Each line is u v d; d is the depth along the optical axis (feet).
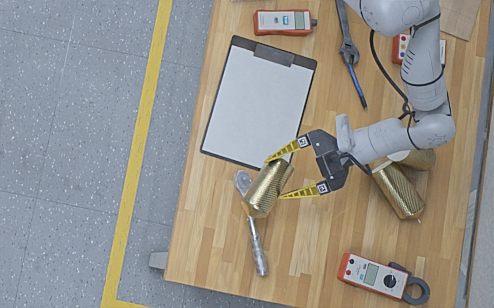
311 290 5.270
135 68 8.416
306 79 5.475
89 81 8.402
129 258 8.117
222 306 8.029
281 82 5.475
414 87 3.897
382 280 5.155
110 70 8.417
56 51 8.458
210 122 5.441
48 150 8.299
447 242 5.302
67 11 8.523
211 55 5.524
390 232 5.319
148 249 8.128
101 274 8.097
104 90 8.385
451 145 5.402
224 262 5.308
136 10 8.512
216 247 5.324
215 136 5.425
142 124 8.321
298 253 5.309
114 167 8.260
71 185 8.239
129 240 8.145
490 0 5.554
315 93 5.472
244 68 5.494
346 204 5.353
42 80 8.412
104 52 8.448
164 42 8.451
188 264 5.310
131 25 8.488
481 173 5.938
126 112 8.346
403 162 5.048
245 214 5.354
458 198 5.346
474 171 7.471
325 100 5.463
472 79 5.469
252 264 5.303
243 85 5.476
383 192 5.273
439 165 5.382
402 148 4.298
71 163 8.274
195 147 5.429
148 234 8.151
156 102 8.357
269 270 5.295
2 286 8.095
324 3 5.569
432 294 5.252
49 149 8.300
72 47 8.461
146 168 8.253
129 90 8.381
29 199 8.225
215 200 5.372
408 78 3.888
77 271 8.106
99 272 8.101
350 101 5.459
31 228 8.179
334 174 4.630
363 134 4.423
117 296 8.061
